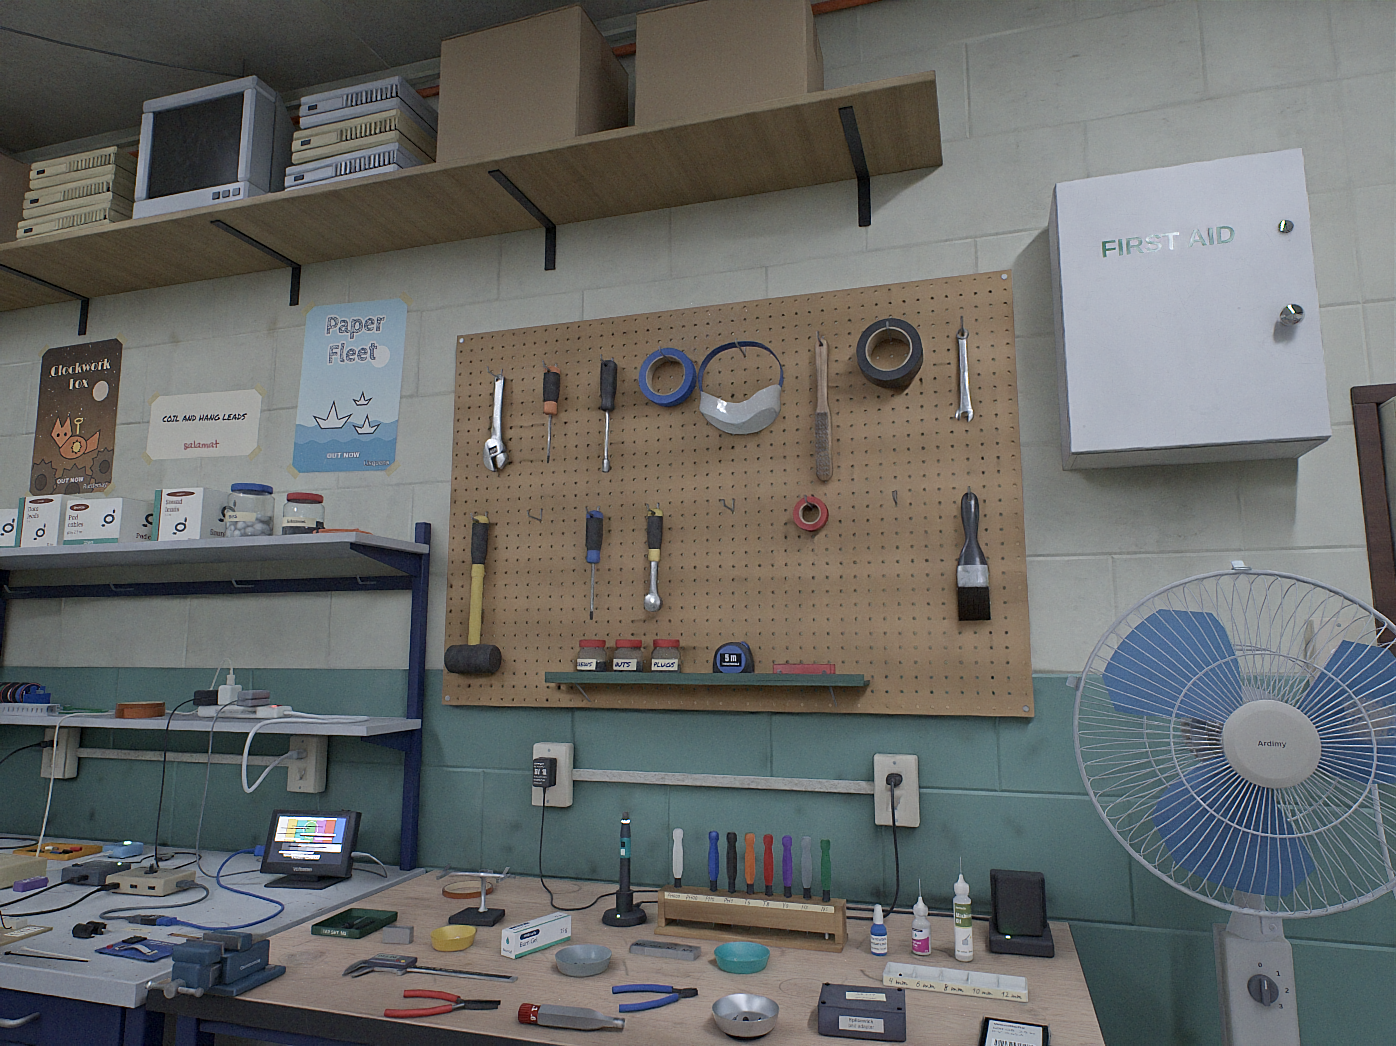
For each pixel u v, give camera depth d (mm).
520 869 1731
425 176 1703
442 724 1825
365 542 1659
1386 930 1312
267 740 1949
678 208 1823
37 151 2388
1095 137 1593
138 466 2169
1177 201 1393
